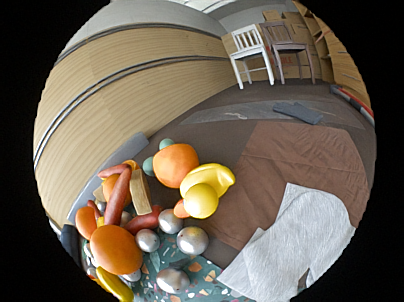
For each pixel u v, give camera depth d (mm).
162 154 164
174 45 779
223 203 149
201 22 967
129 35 374
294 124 220
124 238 79
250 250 69
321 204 62
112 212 107
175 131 580
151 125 797
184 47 885
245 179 169
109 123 520
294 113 235
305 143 157
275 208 106
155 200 207
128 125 642
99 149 475
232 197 152
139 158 481
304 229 57
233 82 1918
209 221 132
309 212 68
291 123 229
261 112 356
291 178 126
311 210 68
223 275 56
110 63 384
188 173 156
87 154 395
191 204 96
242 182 167
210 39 1215
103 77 386
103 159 502
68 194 205
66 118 210
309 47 417
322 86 375
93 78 319
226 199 153
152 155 433
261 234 86
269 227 90
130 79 571
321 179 88
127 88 574
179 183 169
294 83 634
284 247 54
